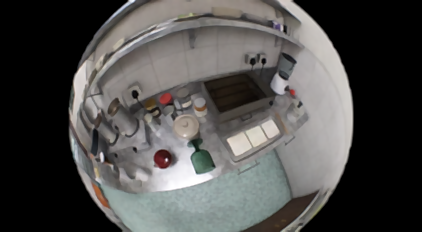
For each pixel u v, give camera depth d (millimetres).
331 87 248
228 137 642
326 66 201
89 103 320
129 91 542
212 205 1051
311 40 197
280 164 1278
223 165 559
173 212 952
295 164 961
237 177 1252
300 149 871
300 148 872
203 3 277
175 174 531
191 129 550
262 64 835
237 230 732
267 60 807
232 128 673
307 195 455
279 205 883
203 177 526
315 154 599
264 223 610
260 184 1164
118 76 437
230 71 804
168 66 588
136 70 494
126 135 558
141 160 561
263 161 1338
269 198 1014
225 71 788
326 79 296
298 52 519
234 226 802
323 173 324
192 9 309
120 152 527
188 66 647
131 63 436
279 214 618
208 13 357
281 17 318
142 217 714
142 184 474
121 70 423
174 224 804
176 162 569
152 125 612
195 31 457
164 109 634
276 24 296
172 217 892
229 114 603
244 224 802
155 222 736
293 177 979
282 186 1077
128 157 561
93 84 159
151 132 666
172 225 781
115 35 154
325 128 451
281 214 574
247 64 745
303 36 285
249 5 290
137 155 576
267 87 681
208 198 1110
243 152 564
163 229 655
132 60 424
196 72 709
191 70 681
